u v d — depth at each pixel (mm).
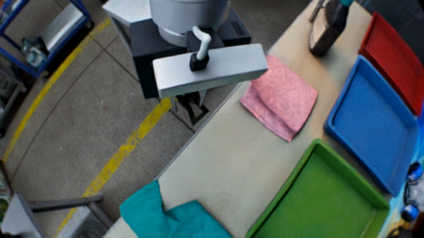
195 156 503
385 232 414
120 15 777
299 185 475
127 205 469
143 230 447
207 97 1578
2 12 782
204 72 154
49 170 1420
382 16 600
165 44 201
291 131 505
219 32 215
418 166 403
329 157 456
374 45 594
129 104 1572
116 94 1596
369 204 446
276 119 510
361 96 537
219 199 474
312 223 445
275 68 519
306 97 501
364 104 530
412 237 326
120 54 1699
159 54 201
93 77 1645
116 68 1661
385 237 408
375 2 580
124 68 1664
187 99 399
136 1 797
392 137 498
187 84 151
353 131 508
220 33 215
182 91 164
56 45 1518
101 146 1483
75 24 1564
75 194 1374
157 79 147
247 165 495
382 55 583
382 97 533
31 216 541
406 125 497
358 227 429
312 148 444
